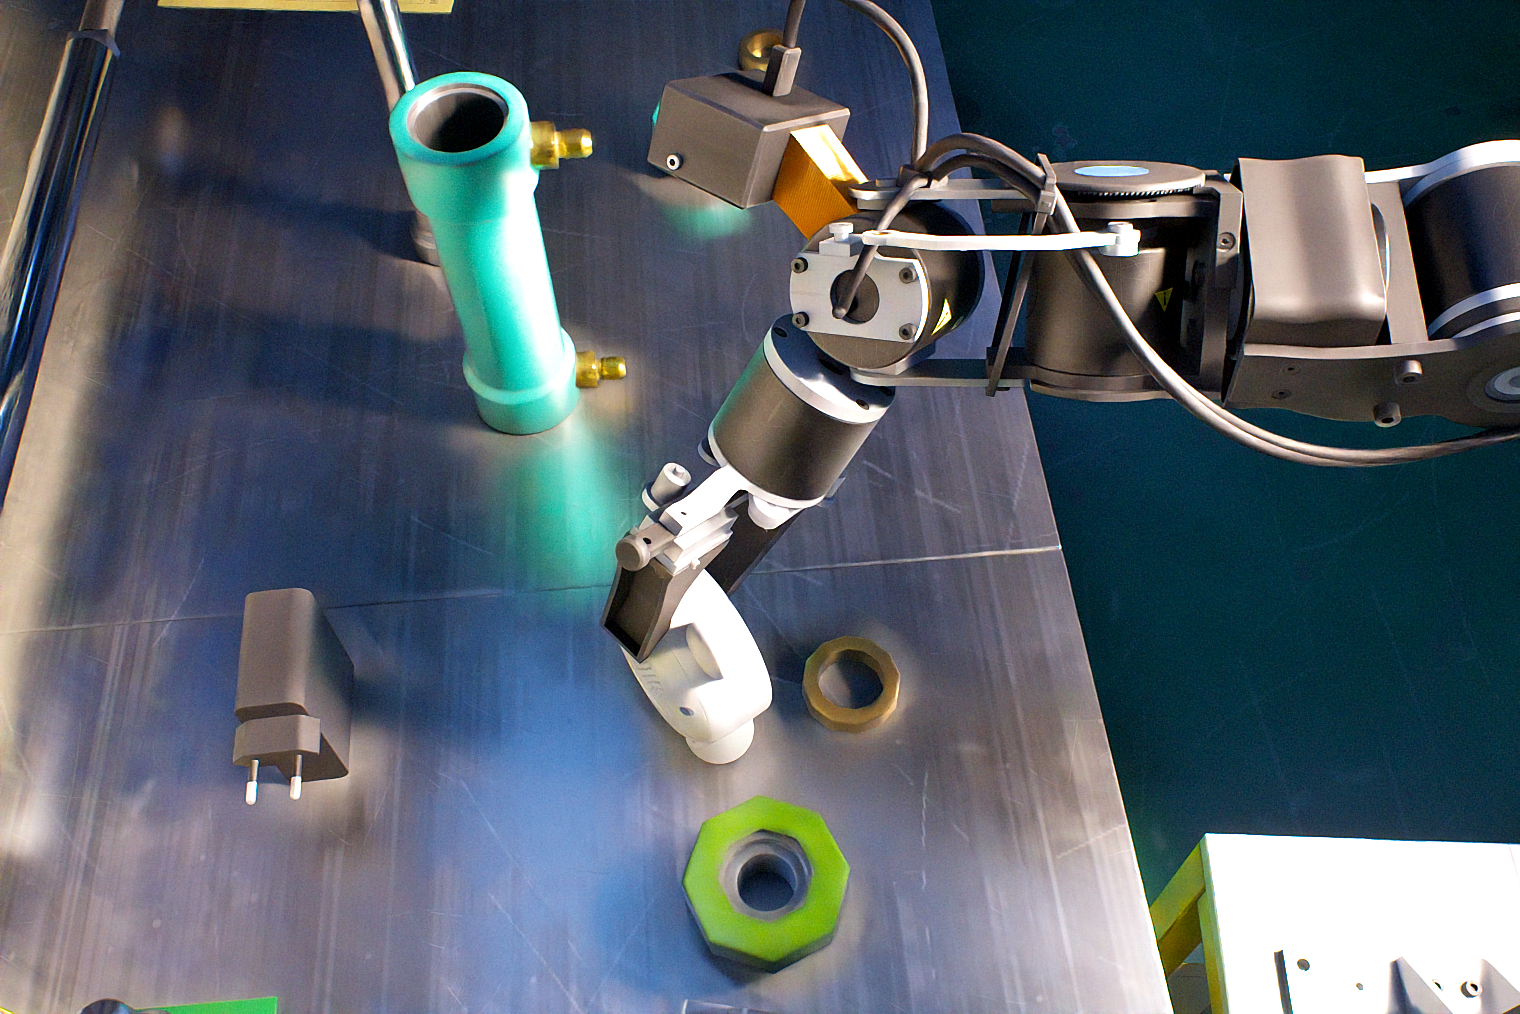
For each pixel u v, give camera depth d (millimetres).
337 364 793
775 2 965
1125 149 2050
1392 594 1630
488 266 656
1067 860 627
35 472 754
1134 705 1557
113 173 882
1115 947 605
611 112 906
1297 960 936
